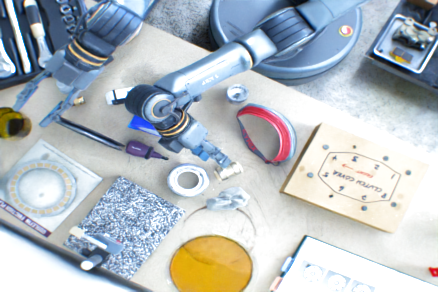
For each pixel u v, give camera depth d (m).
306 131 1.236
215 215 1.202
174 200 1.202
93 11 0.841
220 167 1.191
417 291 1.182
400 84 2.200
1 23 1.215
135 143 1.181
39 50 1.211
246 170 1.218
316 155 1.164
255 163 1.221
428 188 1.235
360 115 2.174
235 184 1.213
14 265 0.921
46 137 1.204
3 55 1.184
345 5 1.047
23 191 1.184
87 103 1.218
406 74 1.973
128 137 1.214
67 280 0.997
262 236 1.202
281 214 1.210
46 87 1.218
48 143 1.203
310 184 1.155
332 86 2.183
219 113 1.231
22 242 1.138
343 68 2.195
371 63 2.204
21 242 1.133
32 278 0.894
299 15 1.057
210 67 0.999
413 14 2.005
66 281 0.985
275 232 1.204
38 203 1.183
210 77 1.004
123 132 1.214
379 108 2.182
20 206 1.168
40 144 1.199
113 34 0.840
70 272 1.074
